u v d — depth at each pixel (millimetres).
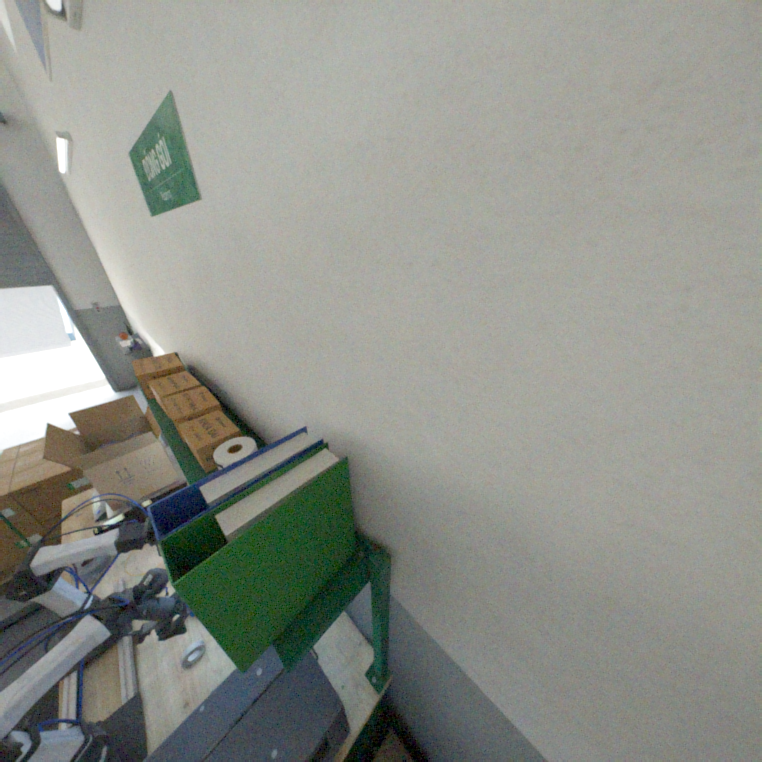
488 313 254
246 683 676
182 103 513
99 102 901
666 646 252
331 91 284
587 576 282
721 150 139
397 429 418
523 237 213
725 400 170
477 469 334
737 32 125
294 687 670
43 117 2174
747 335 155
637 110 153
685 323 170
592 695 338
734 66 129
